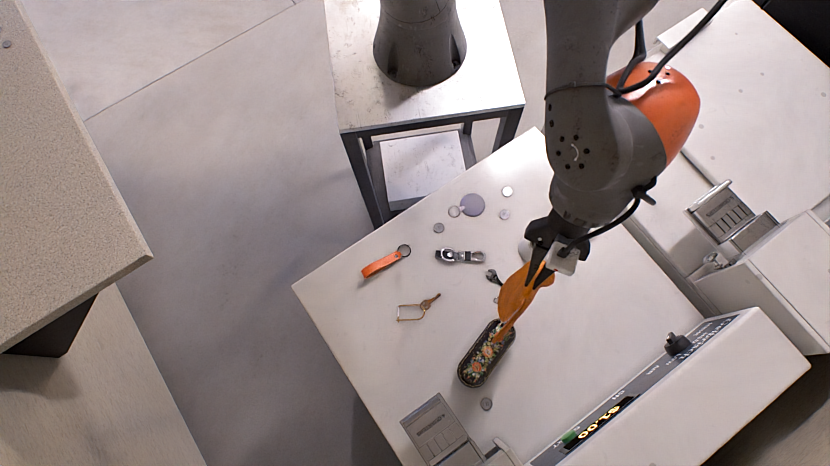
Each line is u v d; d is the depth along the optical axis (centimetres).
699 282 97.4
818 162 105.0
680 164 107.7
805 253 83.3
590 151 49.4
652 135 48.9
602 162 49.3
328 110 219.4
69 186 110.5
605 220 59.7
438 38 104.6
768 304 83.6
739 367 77.6
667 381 77.4
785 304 80.6
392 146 184.9
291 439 176.2
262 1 240.0
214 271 196.7
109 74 228.1
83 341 151.6
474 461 77.8
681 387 76.8
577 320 97.3
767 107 109.6
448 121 115.7
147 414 159.4
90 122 220.0
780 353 78.2
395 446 90.6
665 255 102.4
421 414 80.4
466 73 115.8
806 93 110.6
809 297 80.9
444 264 101.5
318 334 187.9
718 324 86.0
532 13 234.4
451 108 112.9
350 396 180.5
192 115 220.0
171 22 237.1
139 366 173.4
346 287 100.3
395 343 96.6
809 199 102.4
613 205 57.3
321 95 222.0
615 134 47.7
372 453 174.2
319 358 185.1
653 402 76.2
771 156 105.7
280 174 209.8
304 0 239.6
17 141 114.6
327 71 226.0
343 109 113.4
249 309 191.5
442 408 82.5
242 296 193.2
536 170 107.9
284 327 189.0
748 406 75.7
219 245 200.1
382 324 97.8
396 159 183.2
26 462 104.8
